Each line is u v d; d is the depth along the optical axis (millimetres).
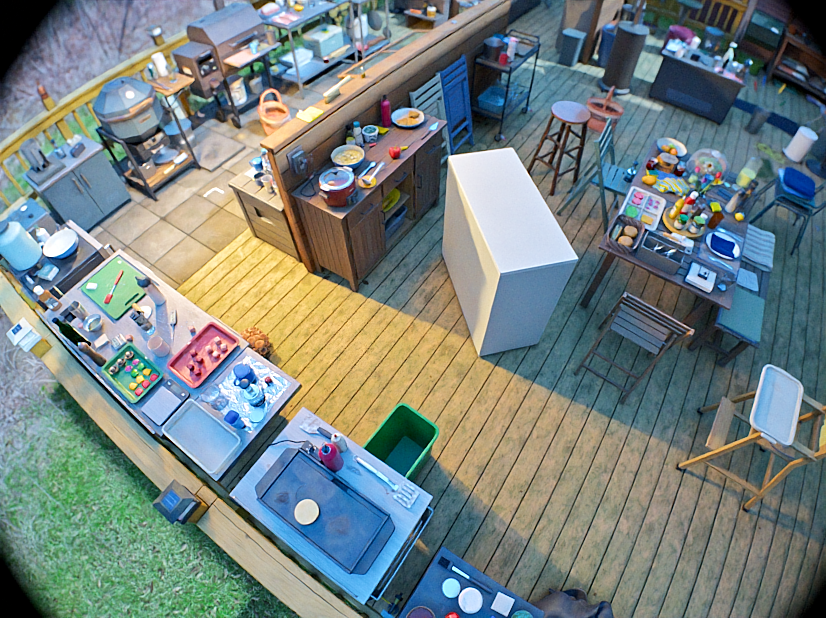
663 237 2668
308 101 5061
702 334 2989
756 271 3045
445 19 6183
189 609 2484
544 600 2090
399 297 3428
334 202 2708
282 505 1682
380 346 3175
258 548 1628
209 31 3842
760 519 2470
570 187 4199
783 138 4932
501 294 2480
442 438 2794
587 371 3073
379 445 2458
